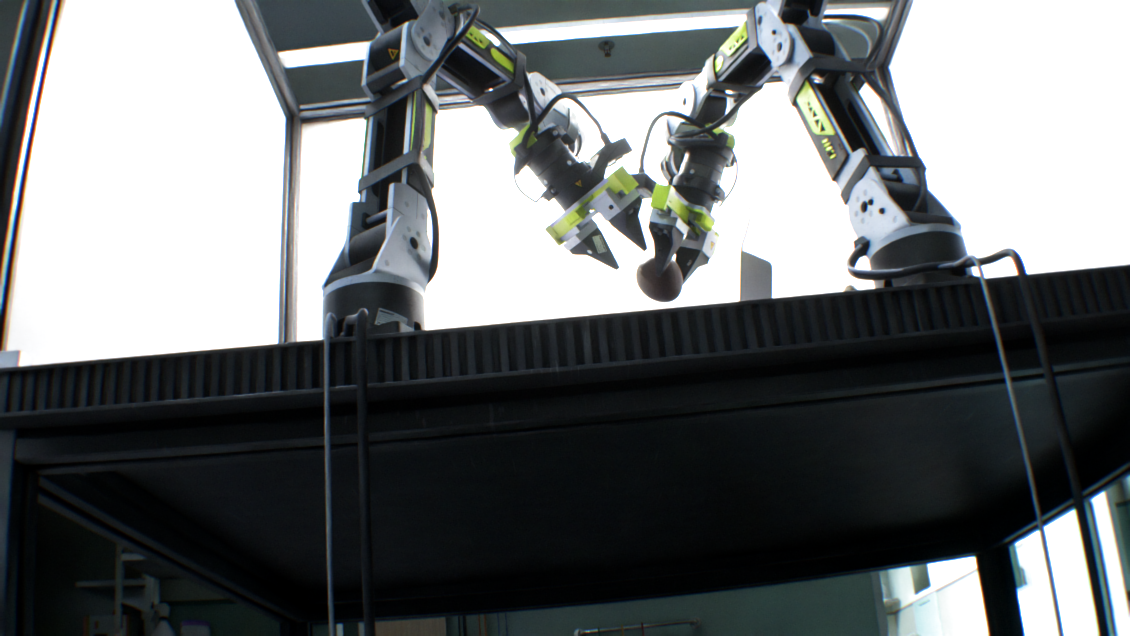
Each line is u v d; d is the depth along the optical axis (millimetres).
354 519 1283
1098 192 1361
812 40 1154
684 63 4582
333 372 803
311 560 1500
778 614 4115
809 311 807
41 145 1042
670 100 2211
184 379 802
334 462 1053
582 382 819
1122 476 1303
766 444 1128
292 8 3999
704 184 1373
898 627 7745
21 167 935
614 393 828
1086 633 4338
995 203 1727
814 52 1132
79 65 1149
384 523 1313
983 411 1102
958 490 1470
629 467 1161
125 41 1299
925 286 811
